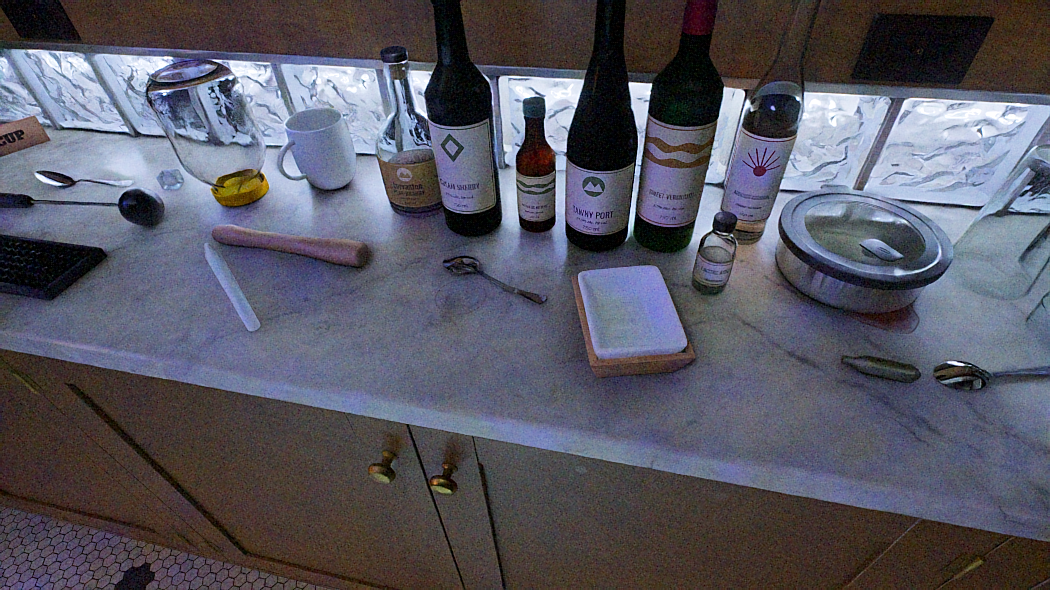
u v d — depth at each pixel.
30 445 0.963
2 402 0.819
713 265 0.556
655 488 0.559
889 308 0.549
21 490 1.209
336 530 0.909
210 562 1.315
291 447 0.714
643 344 0.509
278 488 0.832
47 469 1.045
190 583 1.280
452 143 0.589
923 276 0.517
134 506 1.060
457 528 0.759
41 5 0.776
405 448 0.624
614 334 0.521
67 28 0.794
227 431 0.724
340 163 0.741
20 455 1.021
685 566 0.695
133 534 1.227
